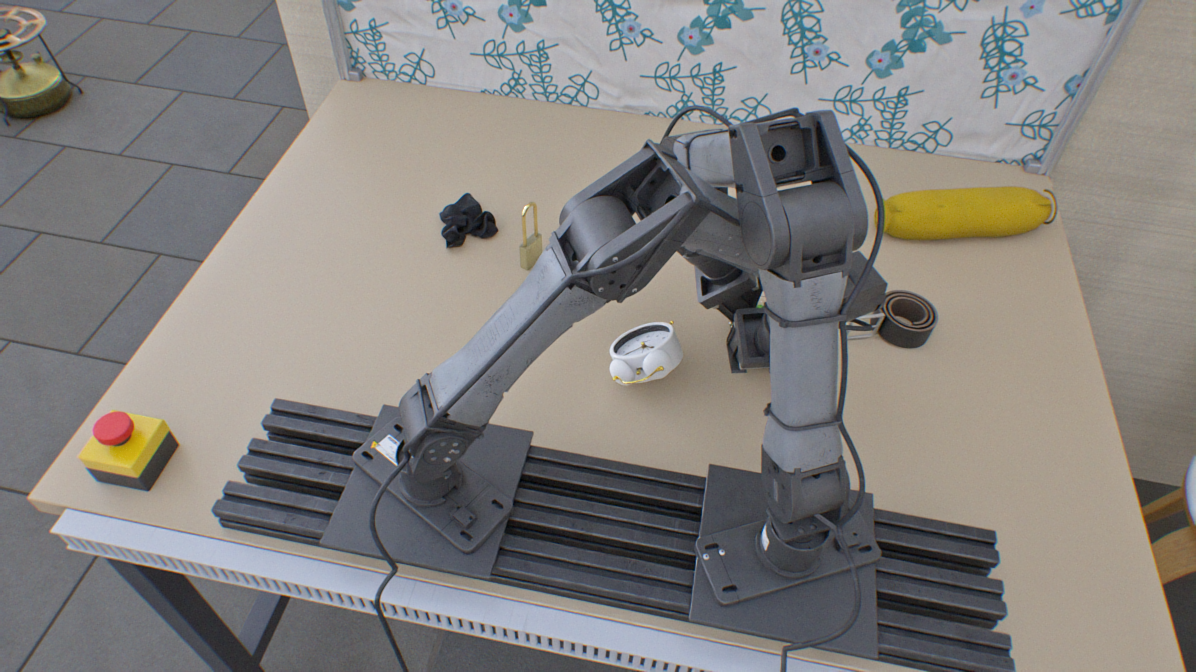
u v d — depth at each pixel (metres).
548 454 0.943
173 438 0.970
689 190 0.660
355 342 1.099
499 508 0.888
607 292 0.708
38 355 2.156
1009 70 1.278
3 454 1.954
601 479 0.922
